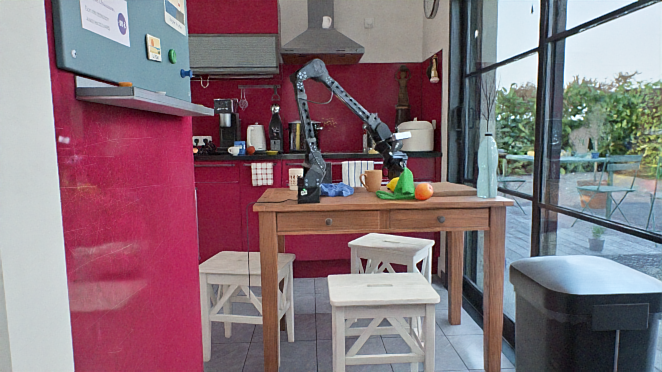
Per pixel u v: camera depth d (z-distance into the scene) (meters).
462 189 1.963
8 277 0.408
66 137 0.547
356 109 1.857
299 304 2.707
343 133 3.602
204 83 3.505
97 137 0.627
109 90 0.570
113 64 0.655
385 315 1.595
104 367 0.635
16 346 0.417
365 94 3.576
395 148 1.890
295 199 1.895
